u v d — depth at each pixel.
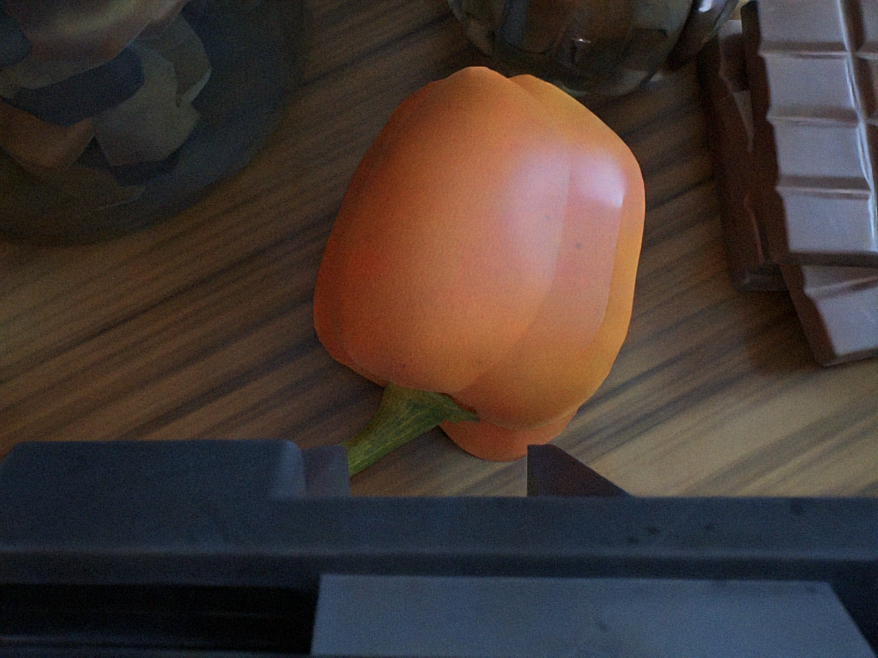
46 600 0.074
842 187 0.200
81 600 0.074
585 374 0.158
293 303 0.226
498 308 0.152
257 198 0.237
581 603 0.061
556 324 0.155
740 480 0.205
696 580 0.062
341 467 0.116
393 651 0.058
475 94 0.170
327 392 0.218
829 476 0.204
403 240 0.154
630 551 0.062
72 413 0.220
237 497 0.072
